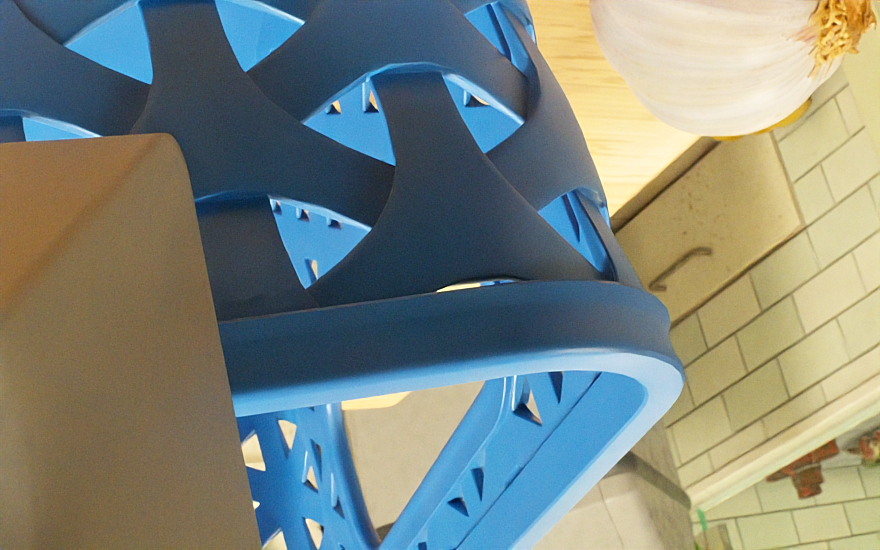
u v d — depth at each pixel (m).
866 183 2.252
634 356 0.127
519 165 0.132
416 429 1.958
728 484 2.569
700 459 2.597
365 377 0.117
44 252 0.057
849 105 2.271
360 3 0.134
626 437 0.150
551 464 0.168
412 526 0.231
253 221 0.123
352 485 0.270
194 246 0.078
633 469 1.851
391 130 0.129
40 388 0.055
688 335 2.623
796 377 2.387
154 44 0.129
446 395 1.956
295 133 0.127
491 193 0.128
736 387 2.513
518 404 0.180
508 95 0.137
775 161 2.416
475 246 0.125
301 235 0.267
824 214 2.333
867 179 2.243
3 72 0.124
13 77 0.124
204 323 0.080
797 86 0.235
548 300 0.124
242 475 0.087
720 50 0.222
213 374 0.081
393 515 1.937
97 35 0.257
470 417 0.193
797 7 0.219
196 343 0.078
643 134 0.357
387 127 0.130
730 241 2.517
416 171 0.127
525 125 0.135
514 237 0.126
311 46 0.131
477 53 0.137
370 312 0.119
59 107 0.124
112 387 0.064
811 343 2.356
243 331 0.117
